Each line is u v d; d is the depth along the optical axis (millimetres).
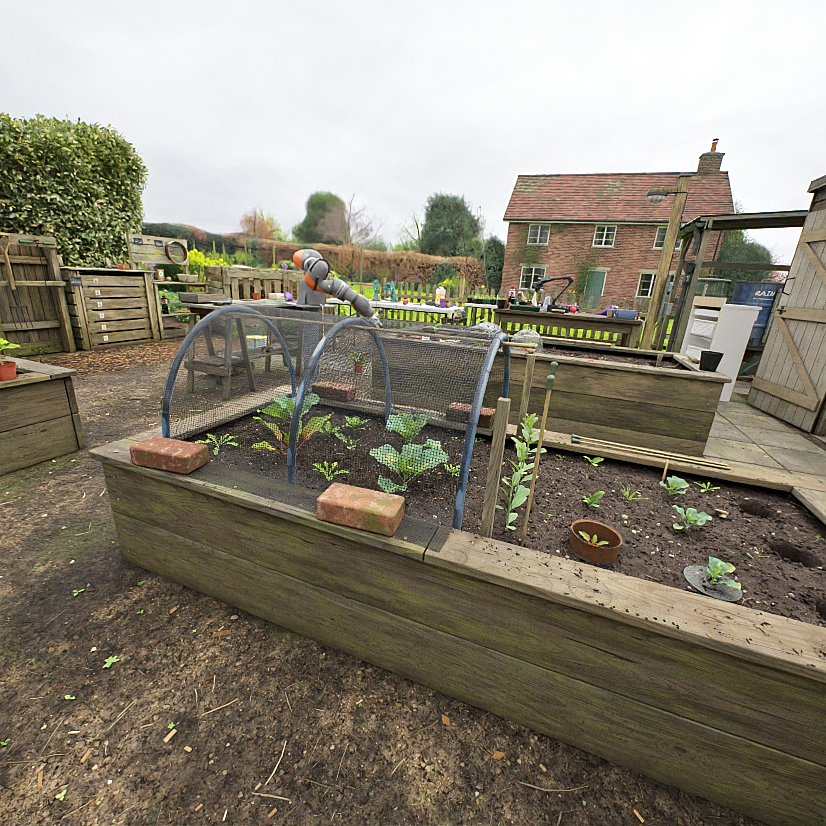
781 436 3349
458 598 972
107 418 2819
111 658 1110
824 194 3875
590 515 1263
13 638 1151
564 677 924
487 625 963
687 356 3027
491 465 980
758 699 776
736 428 3504
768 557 1100
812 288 3586
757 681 767
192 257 10138
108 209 6206
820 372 3398
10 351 4279
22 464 2073
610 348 3371
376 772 894
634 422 2638
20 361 2328
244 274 6348
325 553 1094
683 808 862
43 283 4306
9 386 1949
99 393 3331
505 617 938
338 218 41103
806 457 2920
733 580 998
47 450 2170
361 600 1094
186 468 1213
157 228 24235
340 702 1043
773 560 1090
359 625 1123
